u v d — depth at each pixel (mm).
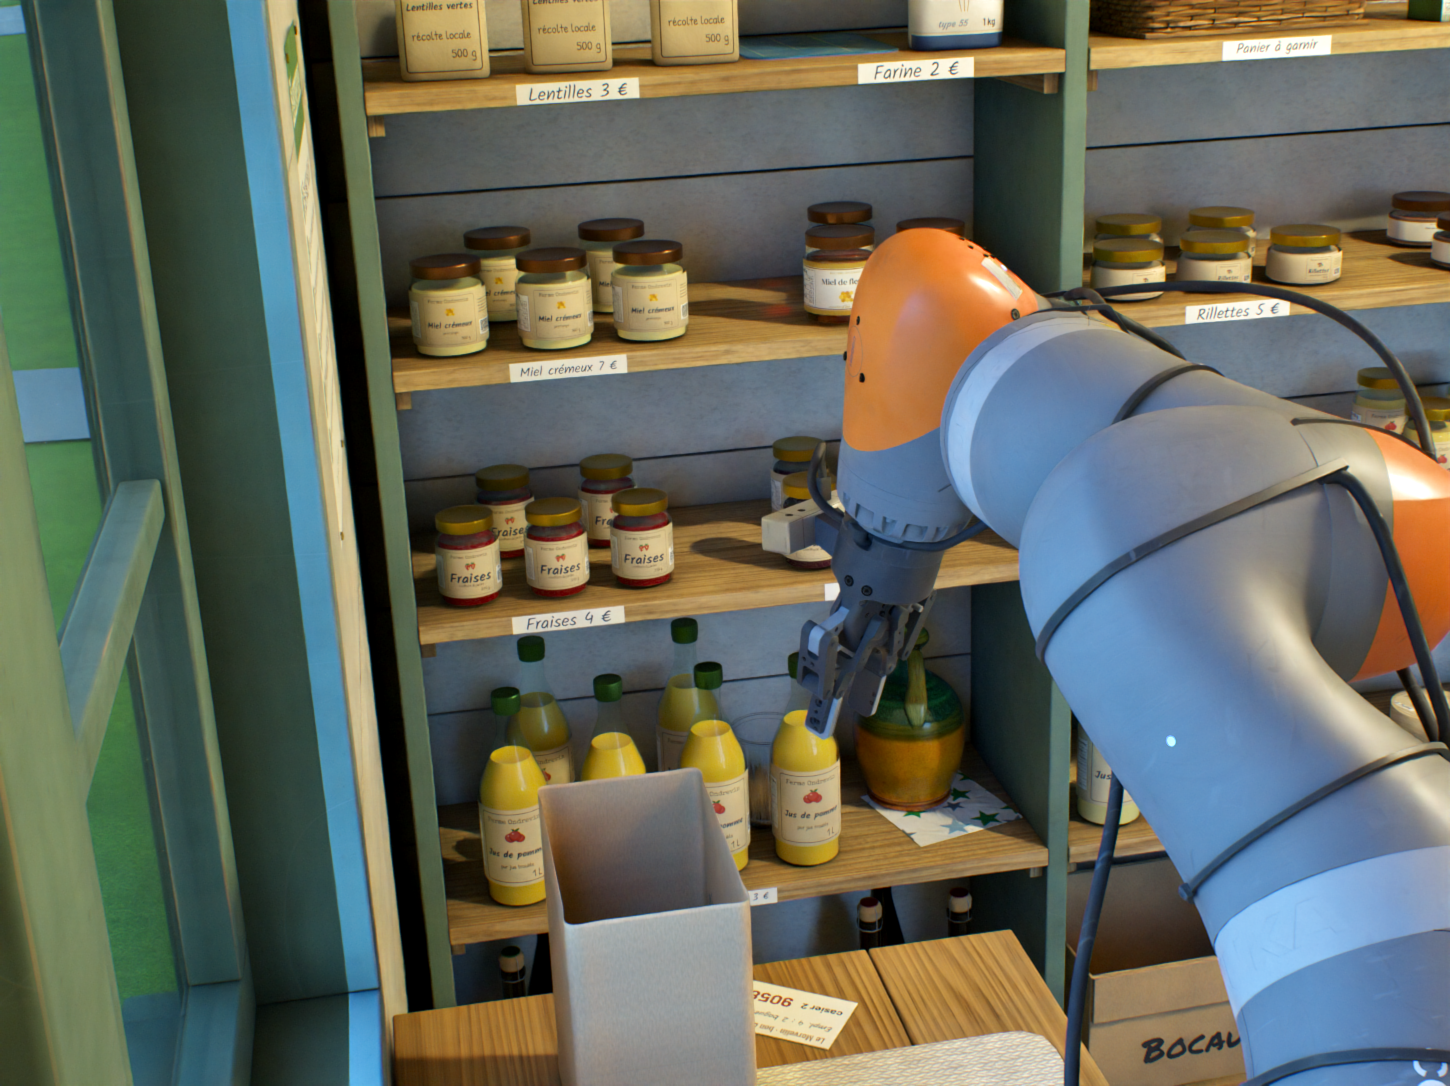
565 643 2549
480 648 2529
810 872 2378
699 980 1302
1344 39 2129
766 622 2595
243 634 1111
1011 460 1012
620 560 2224
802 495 2232
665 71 2029
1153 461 839
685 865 1508
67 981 235
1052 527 848
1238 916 774
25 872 218
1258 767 772
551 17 2020
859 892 2765
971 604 2636
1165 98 2458
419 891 2630
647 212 2379
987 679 2597
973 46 2113
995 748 2592
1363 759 763
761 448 2514
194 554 1090
